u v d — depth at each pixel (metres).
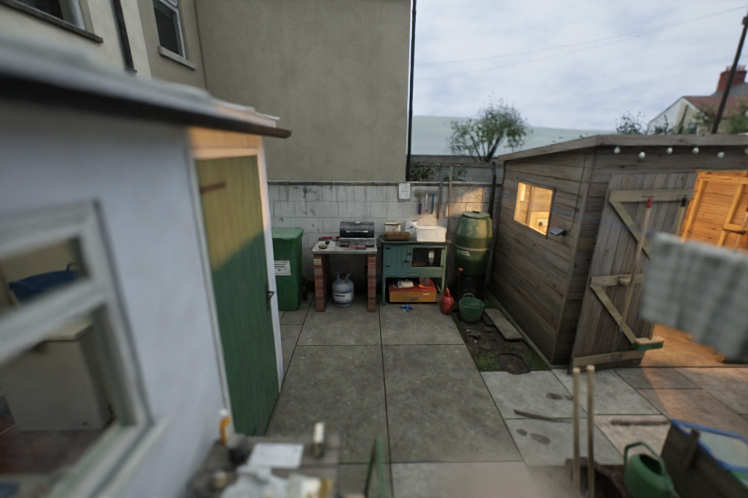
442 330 3.956
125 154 1.058
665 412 2.735
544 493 0.209
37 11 2.888
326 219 4.692
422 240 4.283
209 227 1.619
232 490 1.331
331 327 4.001
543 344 3.478
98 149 0.953
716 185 4.021
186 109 1.031
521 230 3.997
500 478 0.218
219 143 1.731
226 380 1.814
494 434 2.503
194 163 1.476
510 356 3.478
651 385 3.045
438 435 2.492
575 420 1.947
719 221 3.983
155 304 1.206
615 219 2.727
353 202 4.632
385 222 4.654
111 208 1.000
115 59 3.804
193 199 1.463
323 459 1.492
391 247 4.341
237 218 1.973
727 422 2.647
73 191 0.873
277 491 1.306
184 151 1.398
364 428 2.551
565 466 2.251
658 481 1.925
